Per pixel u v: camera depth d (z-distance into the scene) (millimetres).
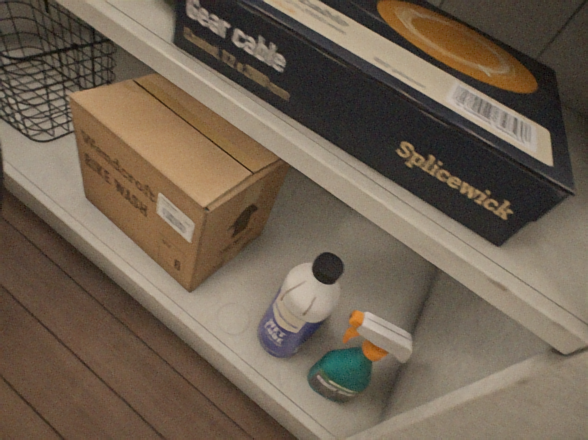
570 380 255
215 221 519
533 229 308
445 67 311
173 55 303
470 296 600
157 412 594
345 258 818
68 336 624
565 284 270
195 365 661
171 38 322
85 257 727
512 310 254
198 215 489
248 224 657
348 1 350
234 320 635
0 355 575
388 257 865
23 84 837
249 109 287
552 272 275
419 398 524
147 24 324
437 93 263
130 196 582
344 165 278
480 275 253
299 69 270
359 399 615
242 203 561
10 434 518
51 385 571
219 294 658
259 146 593
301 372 613
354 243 859
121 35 316
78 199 692
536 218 251
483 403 314
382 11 367
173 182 482
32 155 724
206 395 634
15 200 758
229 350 597
